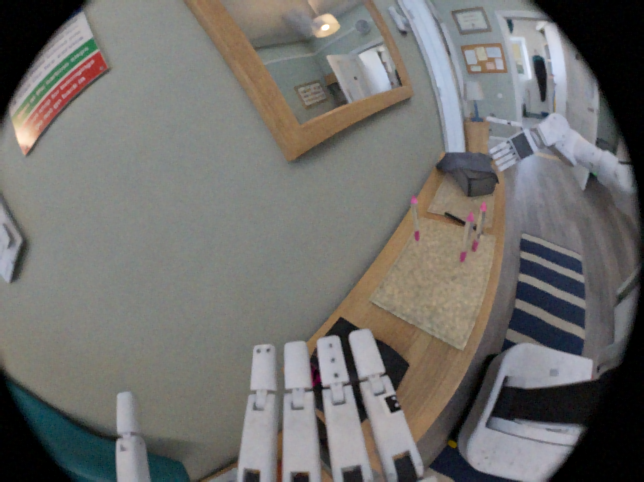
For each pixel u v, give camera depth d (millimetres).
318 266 349
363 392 67
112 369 133
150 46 69
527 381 183
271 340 328
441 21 641
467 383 530
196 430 257
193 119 151
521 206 901
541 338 365
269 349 92
